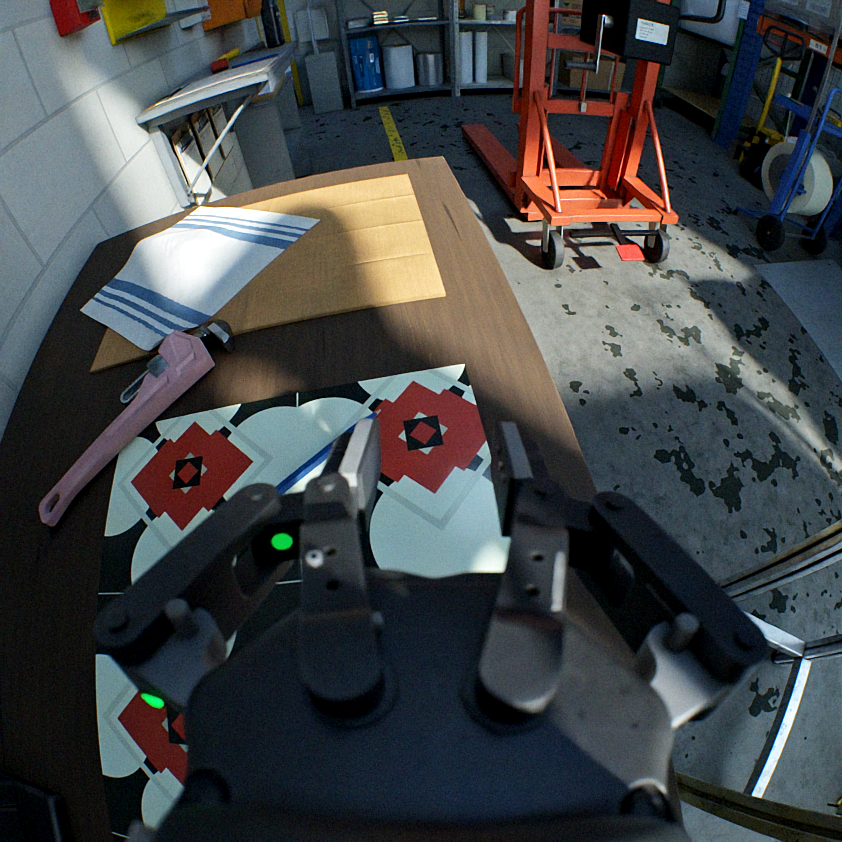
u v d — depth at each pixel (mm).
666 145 2426
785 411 1159
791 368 1259
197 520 296
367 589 78
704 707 61
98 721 205
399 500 299
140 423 336
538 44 1063
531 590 72
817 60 1647
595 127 2551
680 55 2888
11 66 262
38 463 334
